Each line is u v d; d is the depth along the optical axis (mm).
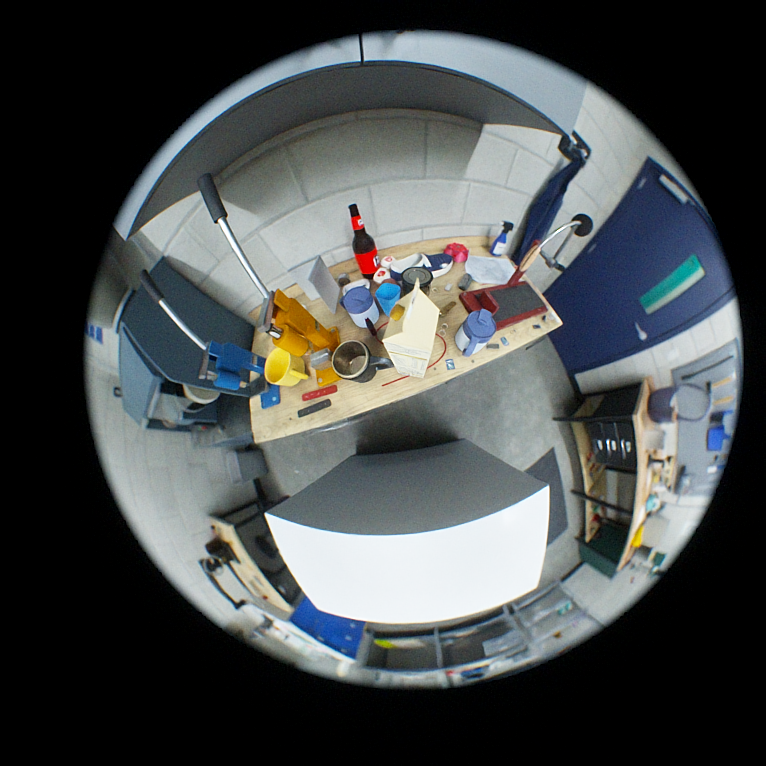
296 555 153
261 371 355
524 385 1253
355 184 250
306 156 116
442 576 157
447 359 406
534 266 925
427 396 1245
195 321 179
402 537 220
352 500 386
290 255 362
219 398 426
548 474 918
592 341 869
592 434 638
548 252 770
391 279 440
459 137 146
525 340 428
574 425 884
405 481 526
